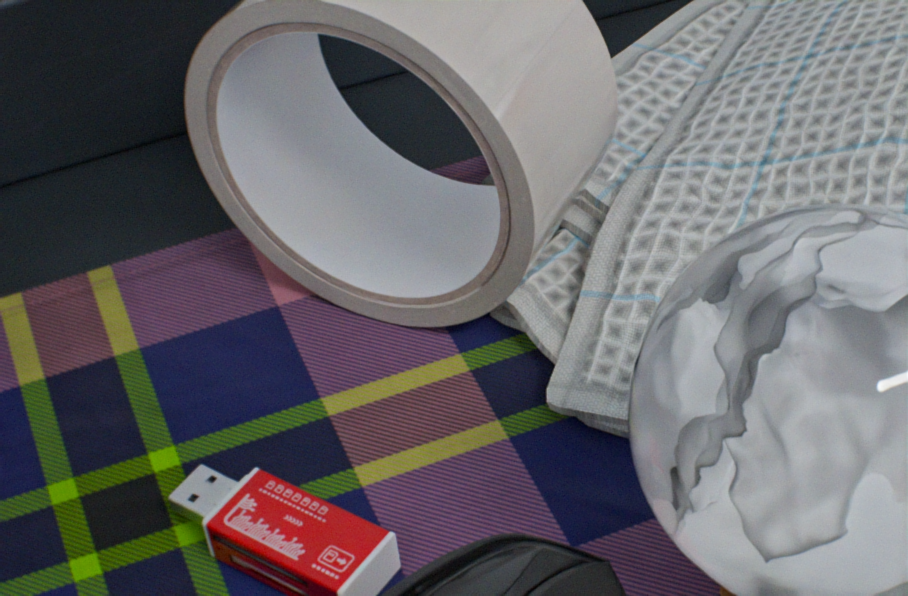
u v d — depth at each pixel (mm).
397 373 424
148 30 473
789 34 477
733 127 448
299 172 445
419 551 382
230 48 398
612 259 427
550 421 412
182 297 447
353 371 425
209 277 452
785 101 448
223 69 403
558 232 452
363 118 505
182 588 375
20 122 473
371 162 461
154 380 424
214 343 433
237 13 389
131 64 477
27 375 426
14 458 405
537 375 423
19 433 411
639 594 373
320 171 450
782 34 480
